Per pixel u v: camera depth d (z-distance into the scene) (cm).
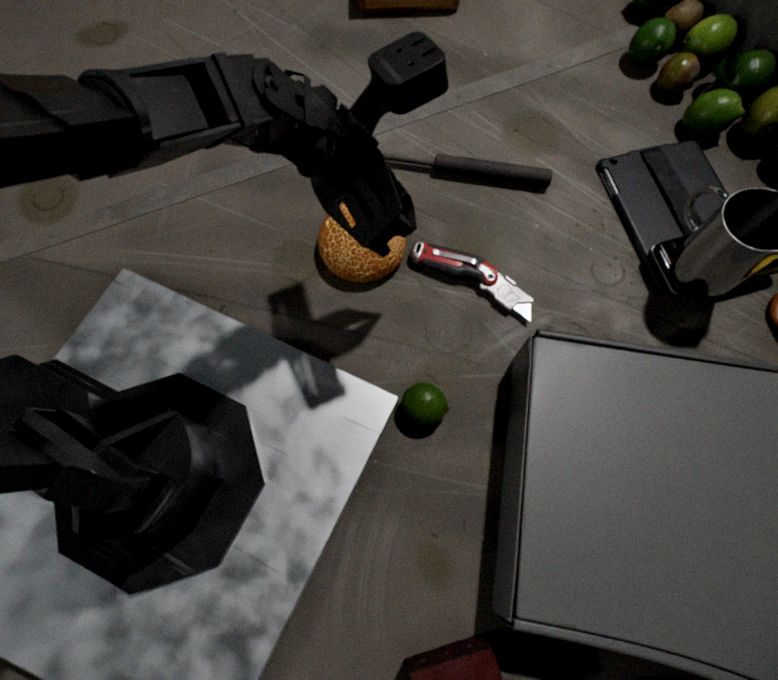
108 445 39.1
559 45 74.4
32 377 50.3
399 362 57.5
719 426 46.0
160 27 77.3
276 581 48.2
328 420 53.6
